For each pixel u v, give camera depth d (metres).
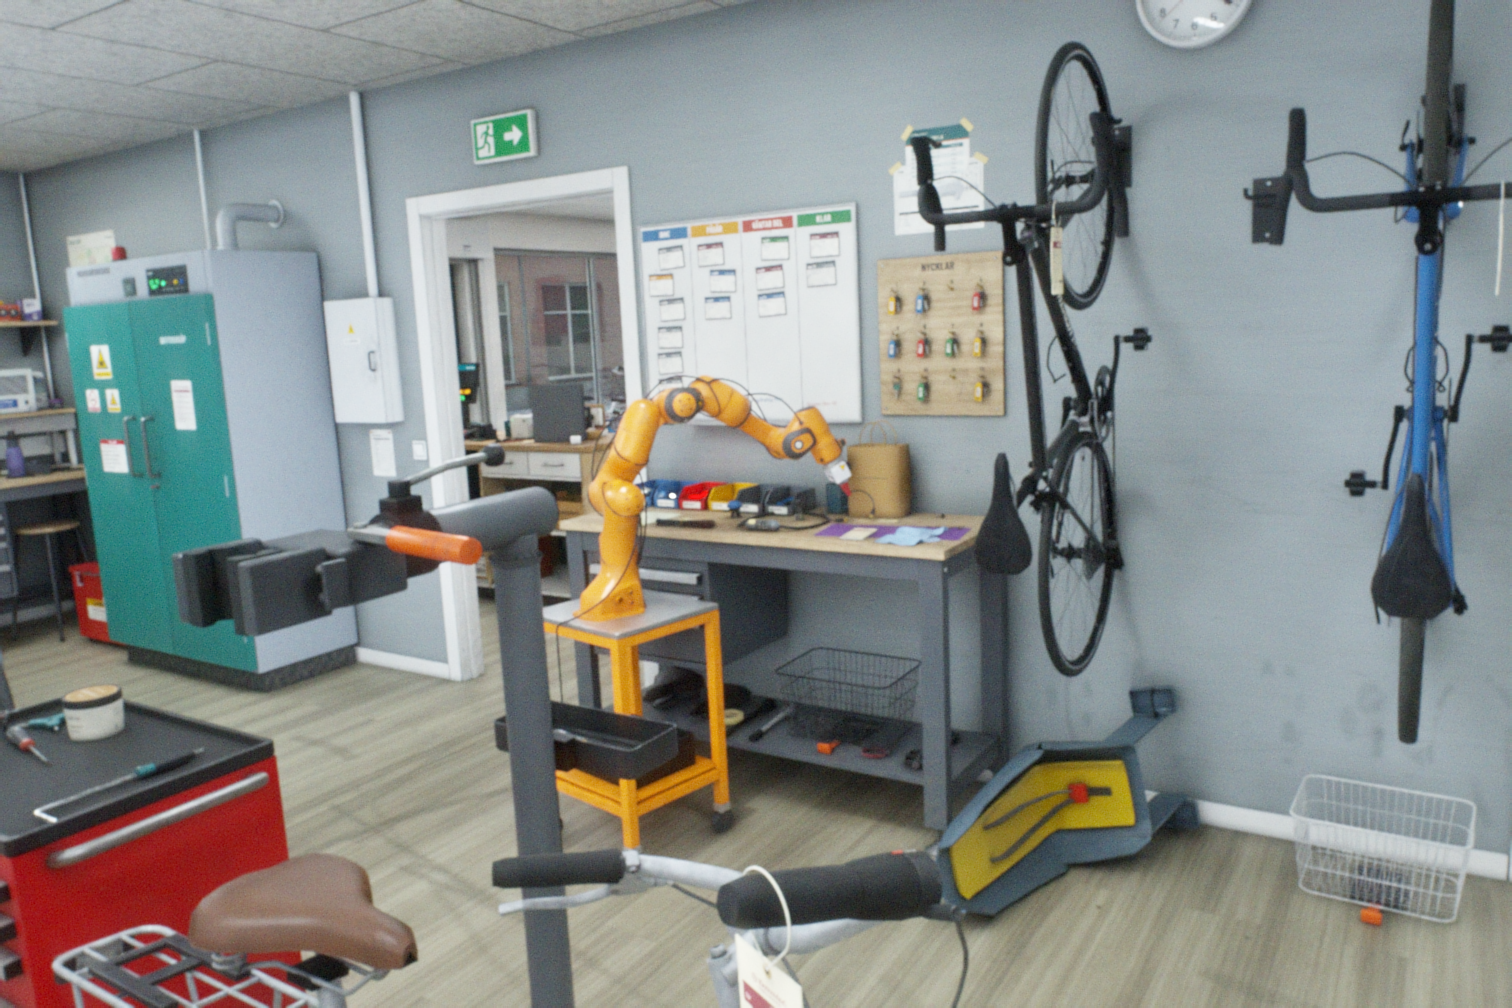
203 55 3.990
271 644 4.903
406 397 4.859
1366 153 2.786
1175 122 3.015
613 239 10.790
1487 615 2.804
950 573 3.082
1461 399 2.760
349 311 4.811
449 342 4.790
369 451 5.052
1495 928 2.651
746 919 0.628
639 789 3.173
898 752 3.406
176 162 5.503
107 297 5.043
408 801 3.686
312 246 5.041
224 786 1.966
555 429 6.123
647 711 3.874
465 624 4.944
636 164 4.000
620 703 3.017
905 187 3.462
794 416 3.383
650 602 3.317
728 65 3.733
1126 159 3.095
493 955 2.745
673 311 3.997
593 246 10.546
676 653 3.584
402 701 4.711
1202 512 3.140
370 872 3.202
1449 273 2.732
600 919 2.892
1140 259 3.121
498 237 9.500
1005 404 3.401
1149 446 3.190
